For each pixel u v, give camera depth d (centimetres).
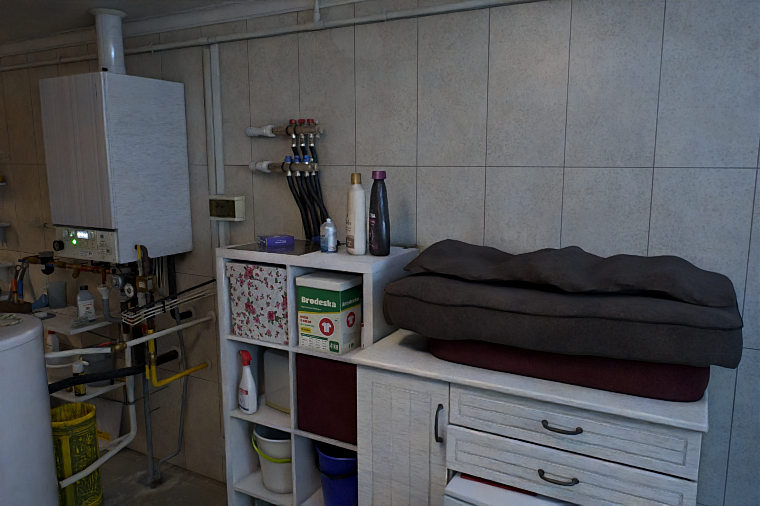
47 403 247.0
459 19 223.7
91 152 268.2
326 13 252.0
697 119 189.7
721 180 188.8
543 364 169.6
